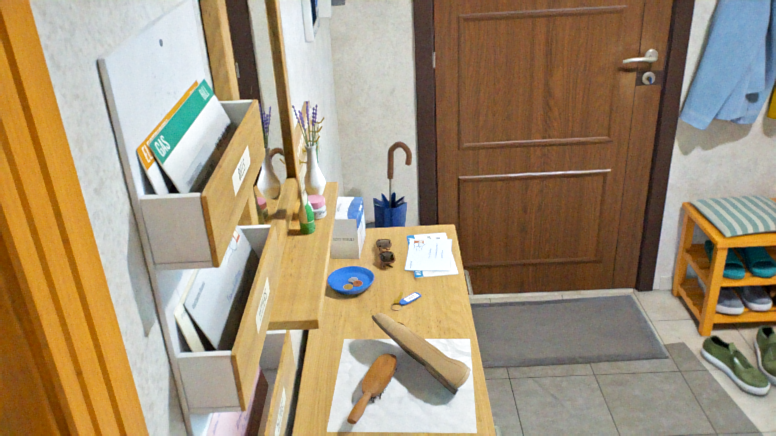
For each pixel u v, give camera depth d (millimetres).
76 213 468
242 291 849
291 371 1011
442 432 1258
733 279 2803
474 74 2757
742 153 2915
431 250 1840
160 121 672
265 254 864
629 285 3209
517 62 2736
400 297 1649
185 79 762
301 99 1768
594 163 2932
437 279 1719
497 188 2983
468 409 1307
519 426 2488
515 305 3150
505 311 3113
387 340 1509
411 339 1397
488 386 2684
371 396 1323
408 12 2646
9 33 397
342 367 1435
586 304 3129
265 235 935
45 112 433
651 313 3053
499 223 3060
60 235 451
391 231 1956
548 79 2767
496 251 3125
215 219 633
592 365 2764
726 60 2597
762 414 2481
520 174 2951
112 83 564
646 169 2945
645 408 2537
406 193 2992
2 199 393
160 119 675
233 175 709
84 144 526
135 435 551
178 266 640
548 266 3162
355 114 2830
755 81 2641
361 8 2639
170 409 688
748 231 2684
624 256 3138
